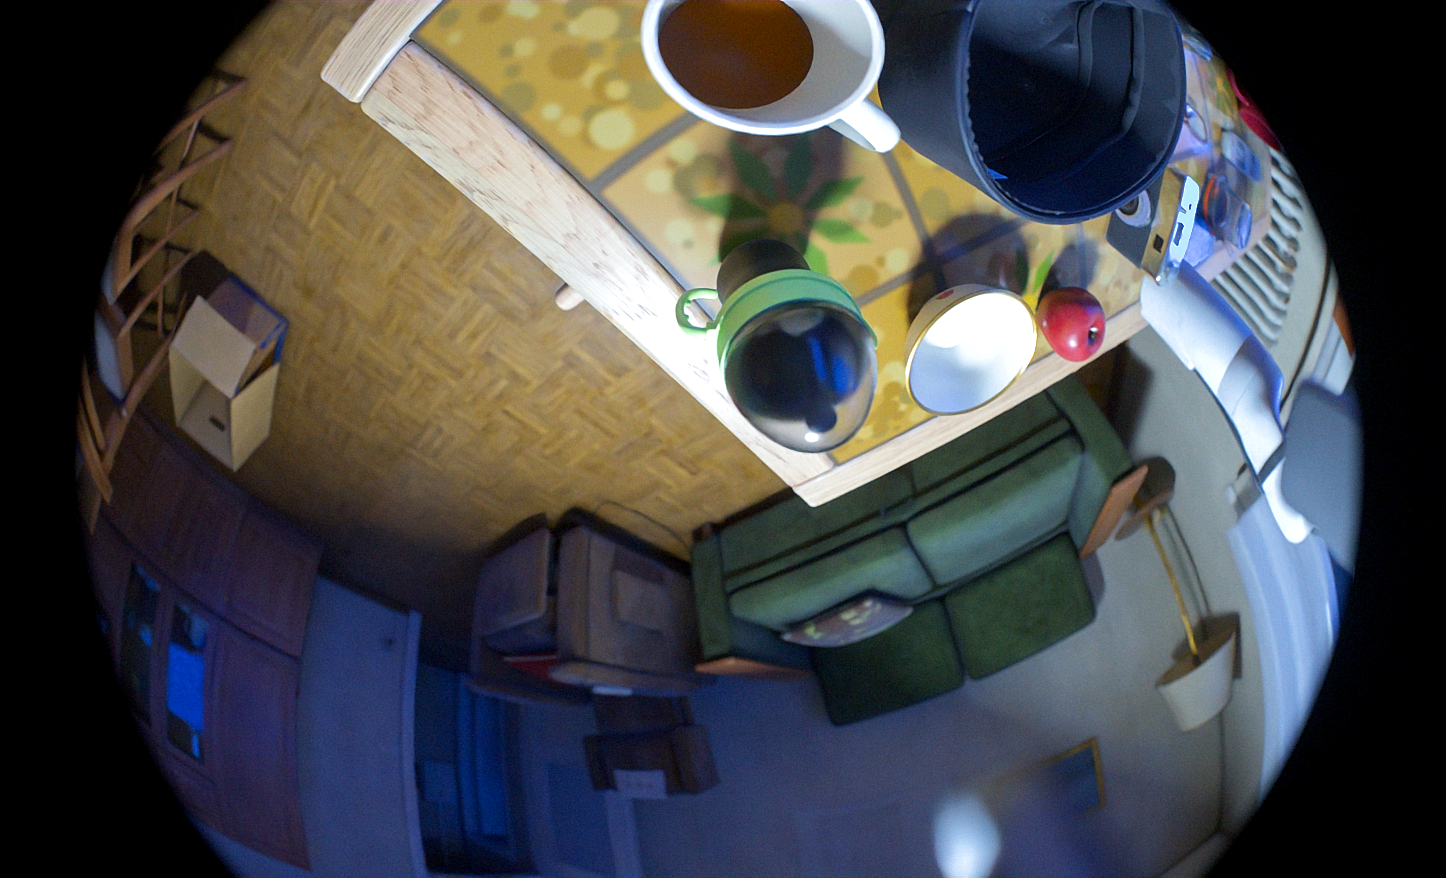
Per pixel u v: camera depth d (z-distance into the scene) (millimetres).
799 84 142
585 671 1146
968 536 1188
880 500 1345
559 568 1417
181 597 602
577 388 1145
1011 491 1064
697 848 1704
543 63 135
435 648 3086
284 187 437
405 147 531
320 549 1549
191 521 770
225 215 358
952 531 1153
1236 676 462
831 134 189
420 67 109
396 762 1586
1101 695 1077
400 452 1213
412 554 1743
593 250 233
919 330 256
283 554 1303
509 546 1749
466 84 132
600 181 200
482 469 1342
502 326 950
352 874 700
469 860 2364
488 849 2337
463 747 3278
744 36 121
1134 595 1179
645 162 196
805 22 114
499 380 1076
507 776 2724
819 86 126
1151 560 1179
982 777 1231
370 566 1821
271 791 562
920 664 1540
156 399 539
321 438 1080
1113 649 1143
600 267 243
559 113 162
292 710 1001
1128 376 1215
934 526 1166
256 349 602
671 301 270
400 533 1591
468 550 1748
